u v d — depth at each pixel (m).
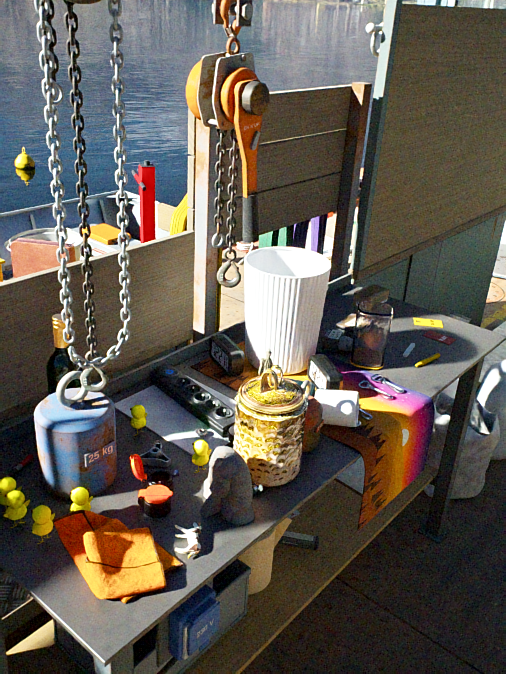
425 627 2.109
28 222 6.076
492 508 2.630
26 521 1.278
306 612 2.132
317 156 2.239
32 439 1.509
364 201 2.487
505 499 2.683
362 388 1.771
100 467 1.331
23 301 1.479
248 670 1.940
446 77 2.625
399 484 1.729
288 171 2.144
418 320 2.194
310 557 1.993
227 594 1.674
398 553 2.384
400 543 2.428
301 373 1.836
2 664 1.292
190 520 1.303
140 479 1.404
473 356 1.990
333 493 2.258
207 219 1.850
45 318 1.540
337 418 1.568
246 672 1.934
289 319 1.721
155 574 1.150
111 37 1.013
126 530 1.219
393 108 2.399
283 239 2.379
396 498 2.253
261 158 2.019
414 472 1.789
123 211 1.128
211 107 1.284
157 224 6.568
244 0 1.192
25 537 1.241
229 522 1.303
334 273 2.538
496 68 2.949
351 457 1.512
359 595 2.205
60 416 1.289
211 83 1.264
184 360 1.864
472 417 2.738
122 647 1.046
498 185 3.452
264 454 1.359
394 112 2.414
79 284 1.582
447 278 3.389
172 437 1.536
